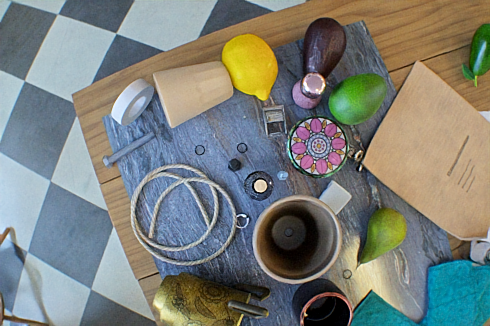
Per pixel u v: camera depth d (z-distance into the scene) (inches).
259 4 54.11
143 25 53.96
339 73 23.33
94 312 52.16
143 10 54.07
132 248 22.93
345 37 21.87
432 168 22.94
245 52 20.55
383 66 23.36
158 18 54.01
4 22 54.11
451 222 22.63
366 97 20.55
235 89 23.27
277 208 19.99
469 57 23.50
